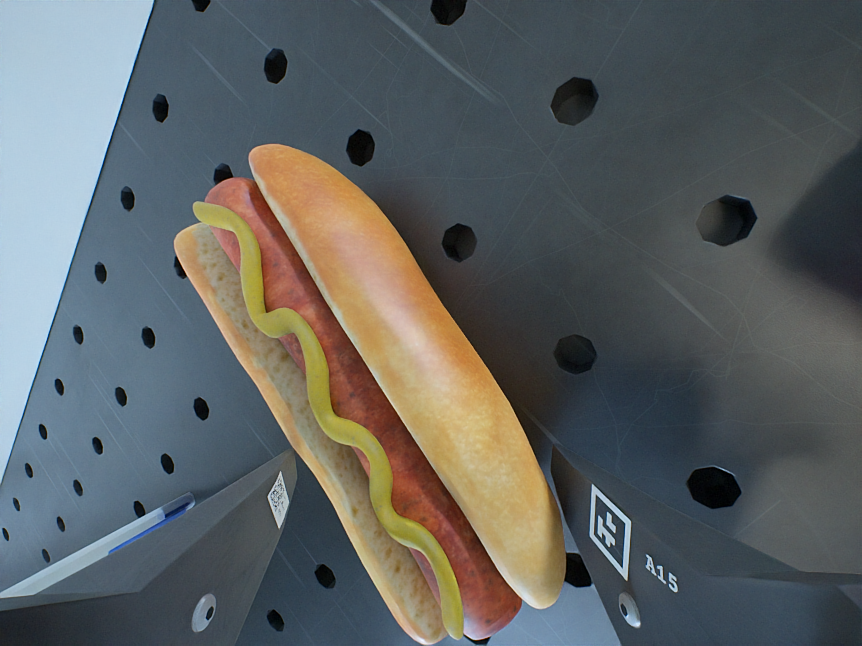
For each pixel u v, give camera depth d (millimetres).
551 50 112
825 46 89
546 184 118
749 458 106
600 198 112
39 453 295
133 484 243
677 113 102
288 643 201
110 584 64
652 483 117
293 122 153
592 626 131
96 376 244
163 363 212
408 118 133
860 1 85
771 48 93
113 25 172
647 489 118
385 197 141
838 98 89
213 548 79
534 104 116
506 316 129
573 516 105
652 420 115
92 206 219
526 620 142
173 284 199
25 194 195
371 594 172
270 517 101
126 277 215
